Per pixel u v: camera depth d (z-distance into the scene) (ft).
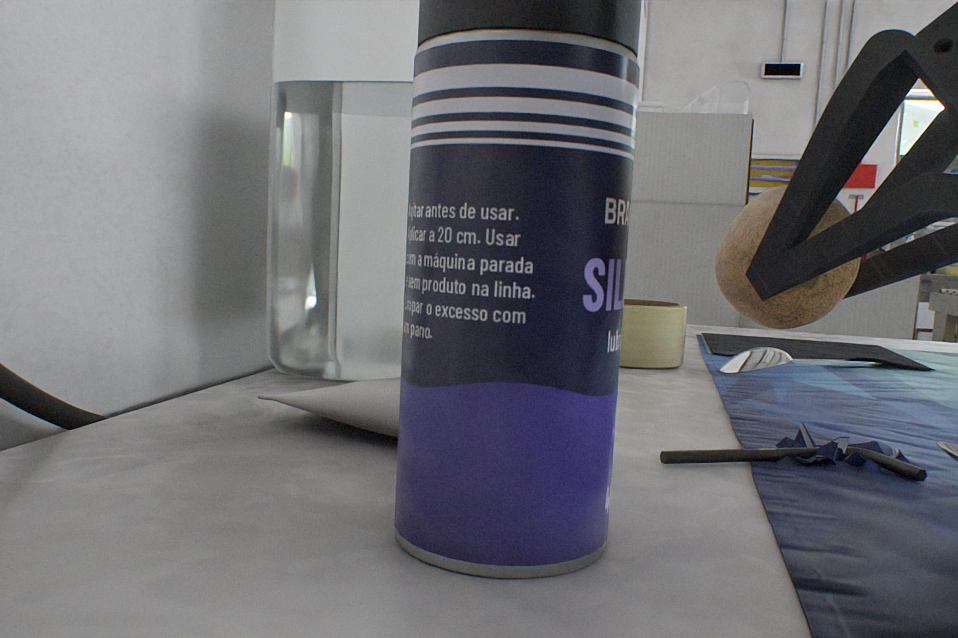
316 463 1.043
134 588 0.659
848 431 1.391
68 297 1.291
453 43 0.689
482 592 0.686
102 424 1.185
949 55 0.642
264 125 1.873
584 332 0.710
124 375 1.442
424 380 0.731
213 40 1.642
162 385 1.556
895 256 0.894
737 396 1.679
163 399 1.563
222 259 1.736
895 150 22.984
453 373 0.709
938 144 0.880
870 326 4.445
